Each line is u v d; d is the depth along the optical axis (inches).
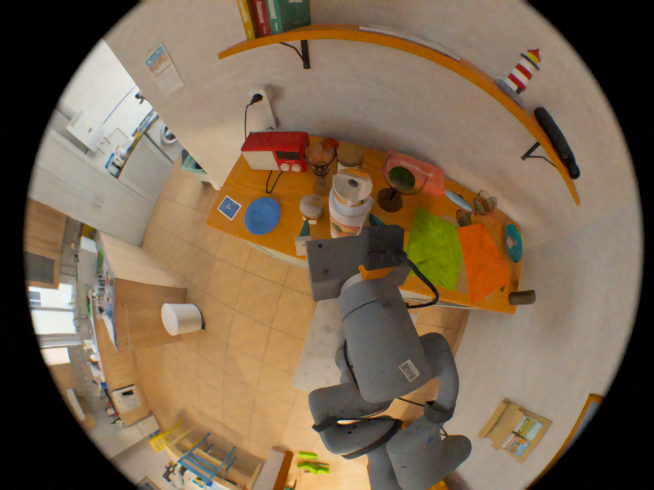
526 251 26.43
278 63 11.84
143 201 49.71
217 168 42.74
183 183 61.51
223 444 31.83
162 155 52.00
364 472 29.40
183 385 40.95
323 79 14.19
